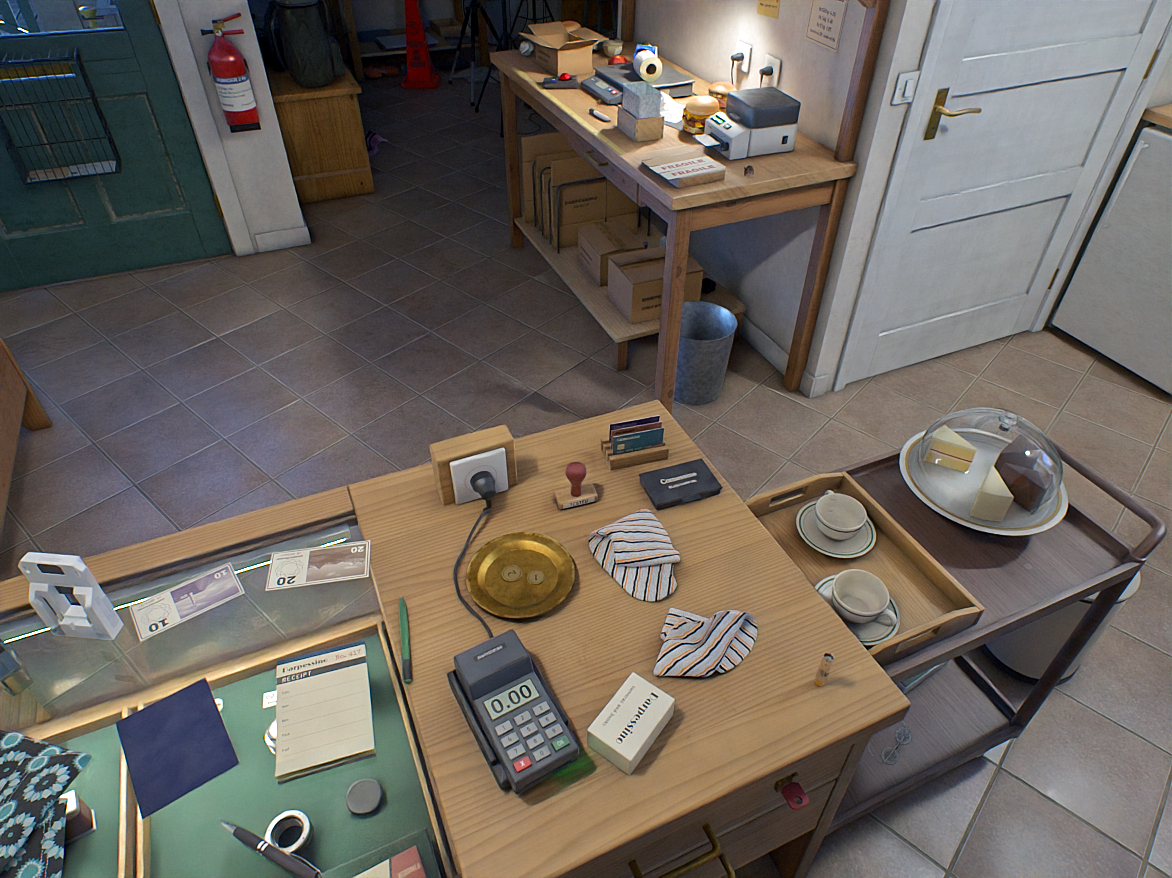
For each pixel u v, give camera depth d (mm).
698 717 914
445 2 6376
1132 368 2974
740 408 2845
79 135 3168
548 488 1206
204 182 3450
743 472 2581
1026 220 2841
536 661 969
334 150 4055
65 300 3359
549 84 2866
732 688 944
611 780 856
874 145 2301
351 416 2781
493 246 3804
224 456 2610
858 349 2860
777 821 1048
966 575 1378
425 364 3033
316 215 4042
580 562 1093
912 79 2202
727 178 2258
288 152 3968
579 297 3149
